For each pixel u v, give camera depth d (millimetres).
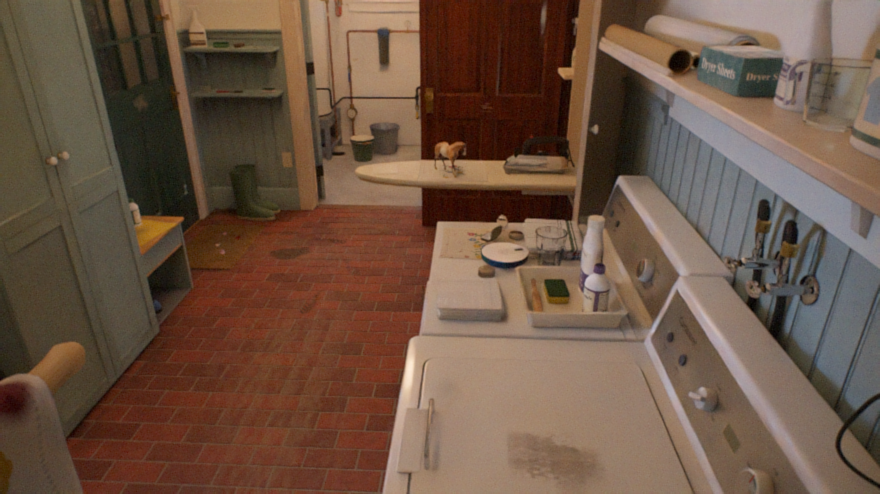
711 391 1020
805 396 907
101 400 2553
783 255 975
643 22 2021
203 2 3999
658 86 1845
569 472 988
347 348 2904
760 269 1150
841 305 922
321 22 5469
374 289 3445
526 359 1288
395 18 5788
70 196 2313
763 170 1176
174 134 4020
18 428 294
